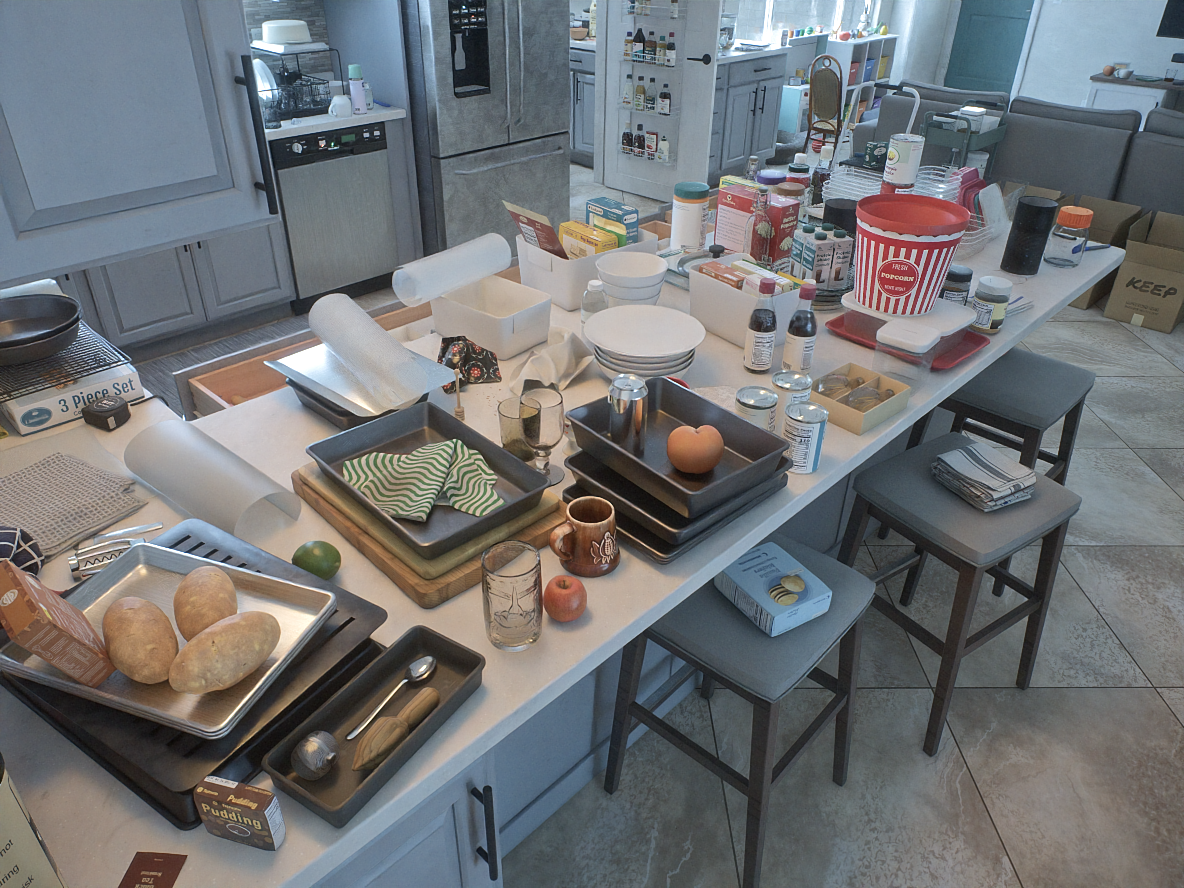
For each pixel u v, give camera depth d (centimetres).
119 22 94.4
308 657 112.7
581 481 143.5
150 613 104.3
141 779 98.5
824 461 160.1
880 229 187.2
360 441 150.9
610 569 131.9
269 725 103.5
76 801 97.8
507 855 190.7
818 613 165.8
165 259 371.9
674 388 155.0
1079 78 756.6
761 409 155.2
